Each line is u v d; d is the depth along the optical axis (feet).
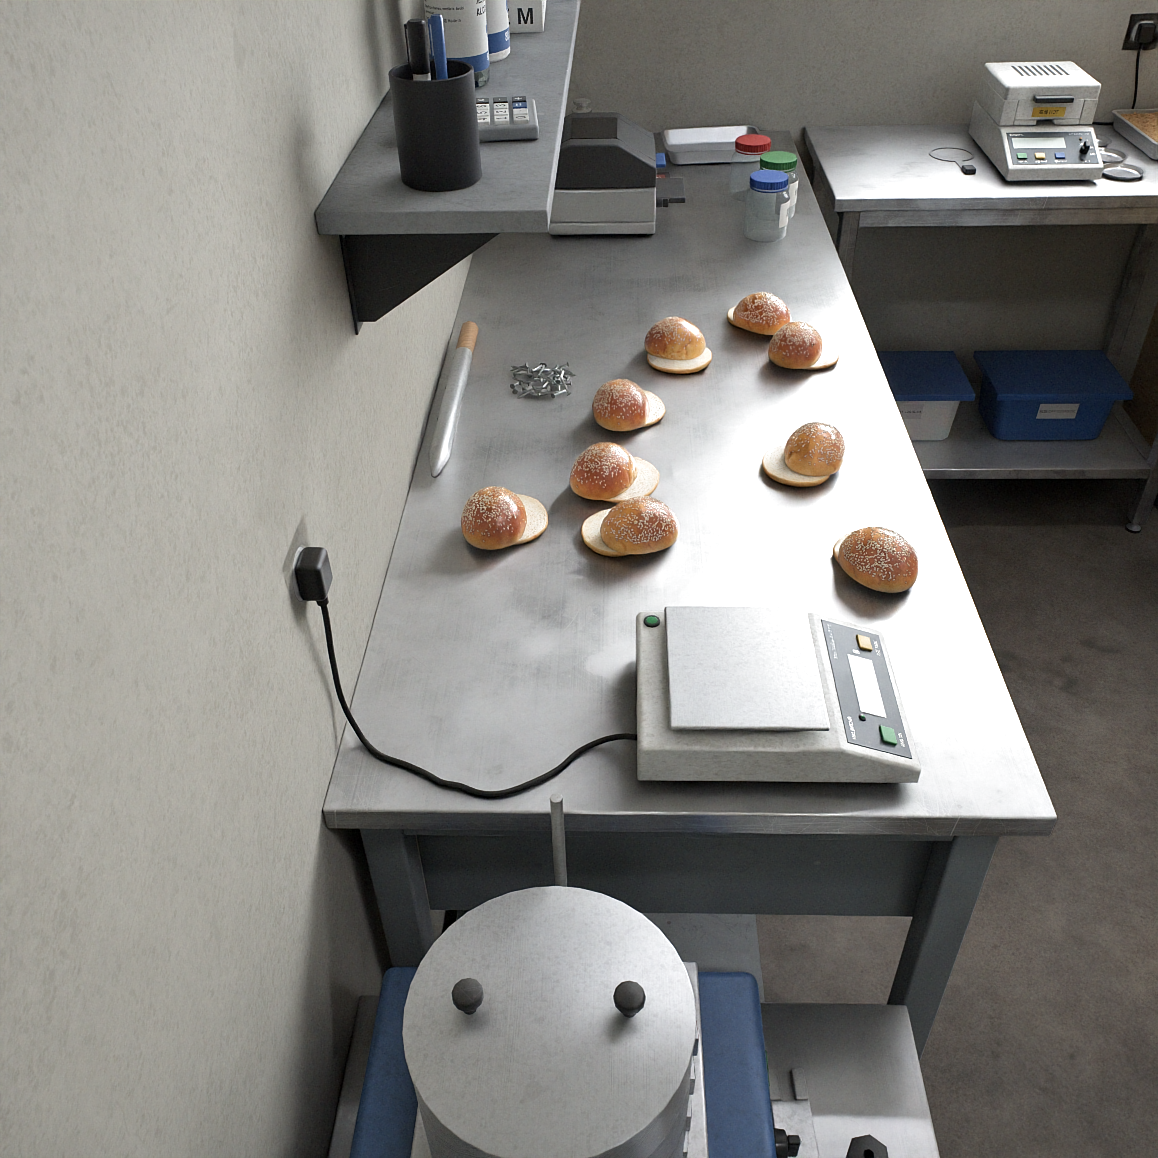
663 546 4.354
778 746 3.324
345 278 3.702
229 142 2.605
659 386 5.474
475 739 3.632
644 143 6.968
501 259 6.780
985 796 3.393
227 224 2.592
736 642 3.613
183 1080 2.341
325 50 3.446
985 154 8.100
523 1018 2.422
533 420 5.243
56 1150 1.814
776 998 6.033
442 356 5.714
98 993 1.959
